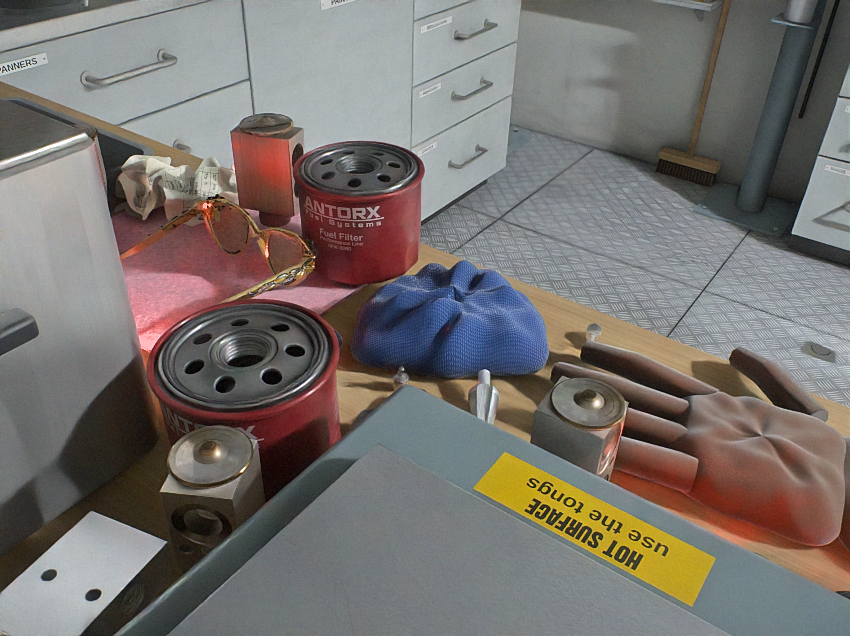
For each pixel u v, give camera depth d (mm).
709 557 320
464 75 2312
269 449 402
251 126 637
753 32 2598
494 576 296
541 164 2977
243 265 643
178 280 623
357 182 595
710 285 2318
